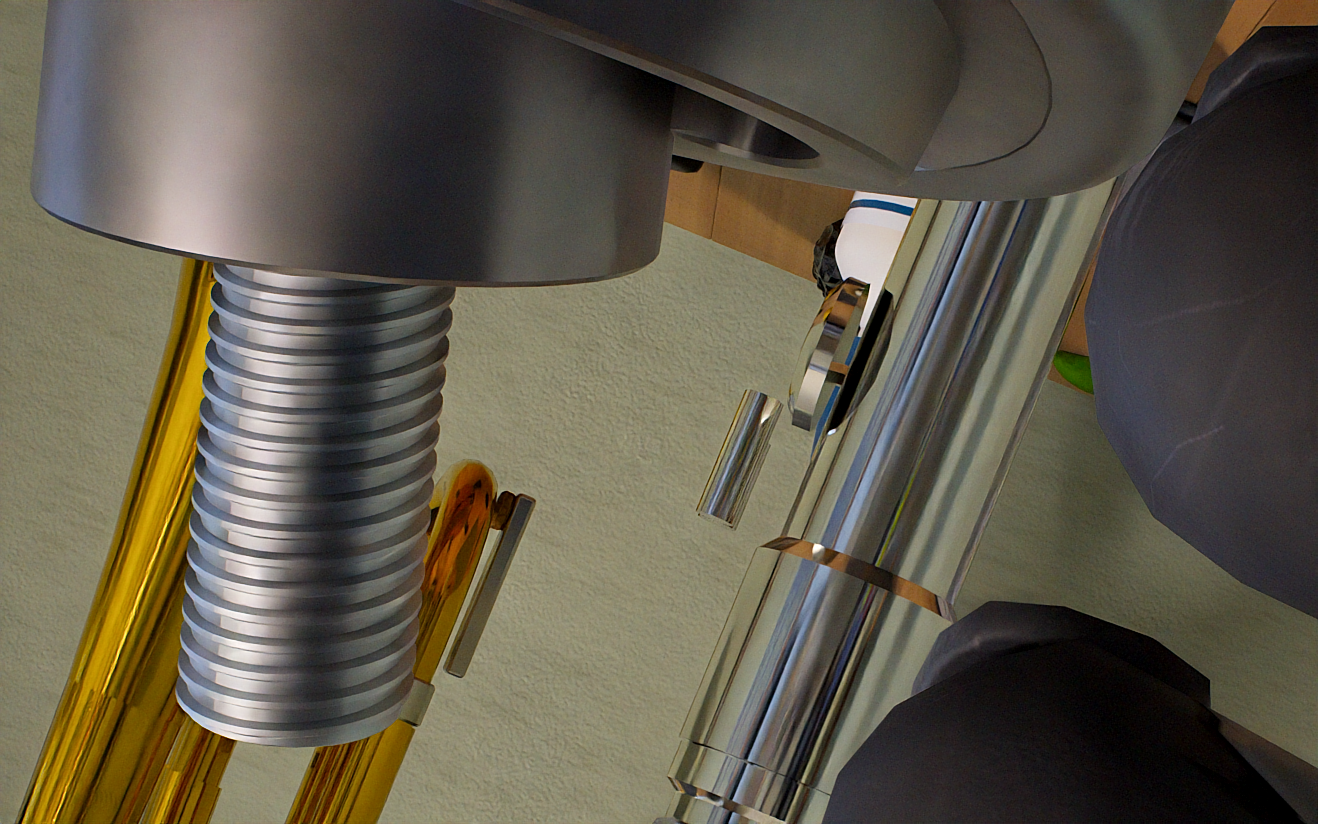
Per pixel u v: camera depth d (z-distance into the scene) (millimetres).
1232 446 116
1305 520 116
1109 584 970
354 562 164
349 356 161
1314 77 119
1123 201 122
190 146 149
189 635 169
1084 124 149
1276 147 116
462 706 954
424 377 165
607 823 955
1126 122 146
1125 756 128
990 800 127
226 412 164
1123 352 119
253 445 162
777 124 139
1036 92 147
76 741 678
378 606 166
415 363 164
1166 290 117
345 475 163
